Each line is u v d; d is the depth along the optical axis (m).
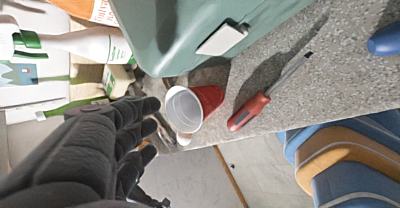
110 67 0.412
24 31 0.221
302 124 0.197
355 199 0.290
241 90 0.240
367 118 0.576
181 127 0.211
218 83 0.266
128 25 0.117
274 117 0.218
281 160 1.096
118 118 0.061
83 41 0.273
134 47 0.121
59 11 0.277
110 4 0.130
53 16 0.280
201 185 1.151
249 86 0.230
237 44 0.165
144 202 0.437
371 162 0.353
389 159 0.348
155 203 0.445
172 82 0.351
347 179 0.338
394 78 0.136
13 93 0.427
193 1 0.075
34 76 0.400
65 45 0.261
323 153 0.419
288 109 0.203
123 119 0.064
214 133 0.308
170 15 0.085
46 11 0.267
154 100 0.092
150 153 0.100
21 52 0.242
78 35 0.267
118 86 0.430
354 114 0.161
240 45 0.177
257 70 0.215
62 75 0.454
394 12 0.127
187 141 0.330
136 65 0.440
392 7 0.127
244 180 1.387
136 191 0.442
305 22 0.166
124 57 0.358
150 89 0.426
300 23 0.169
